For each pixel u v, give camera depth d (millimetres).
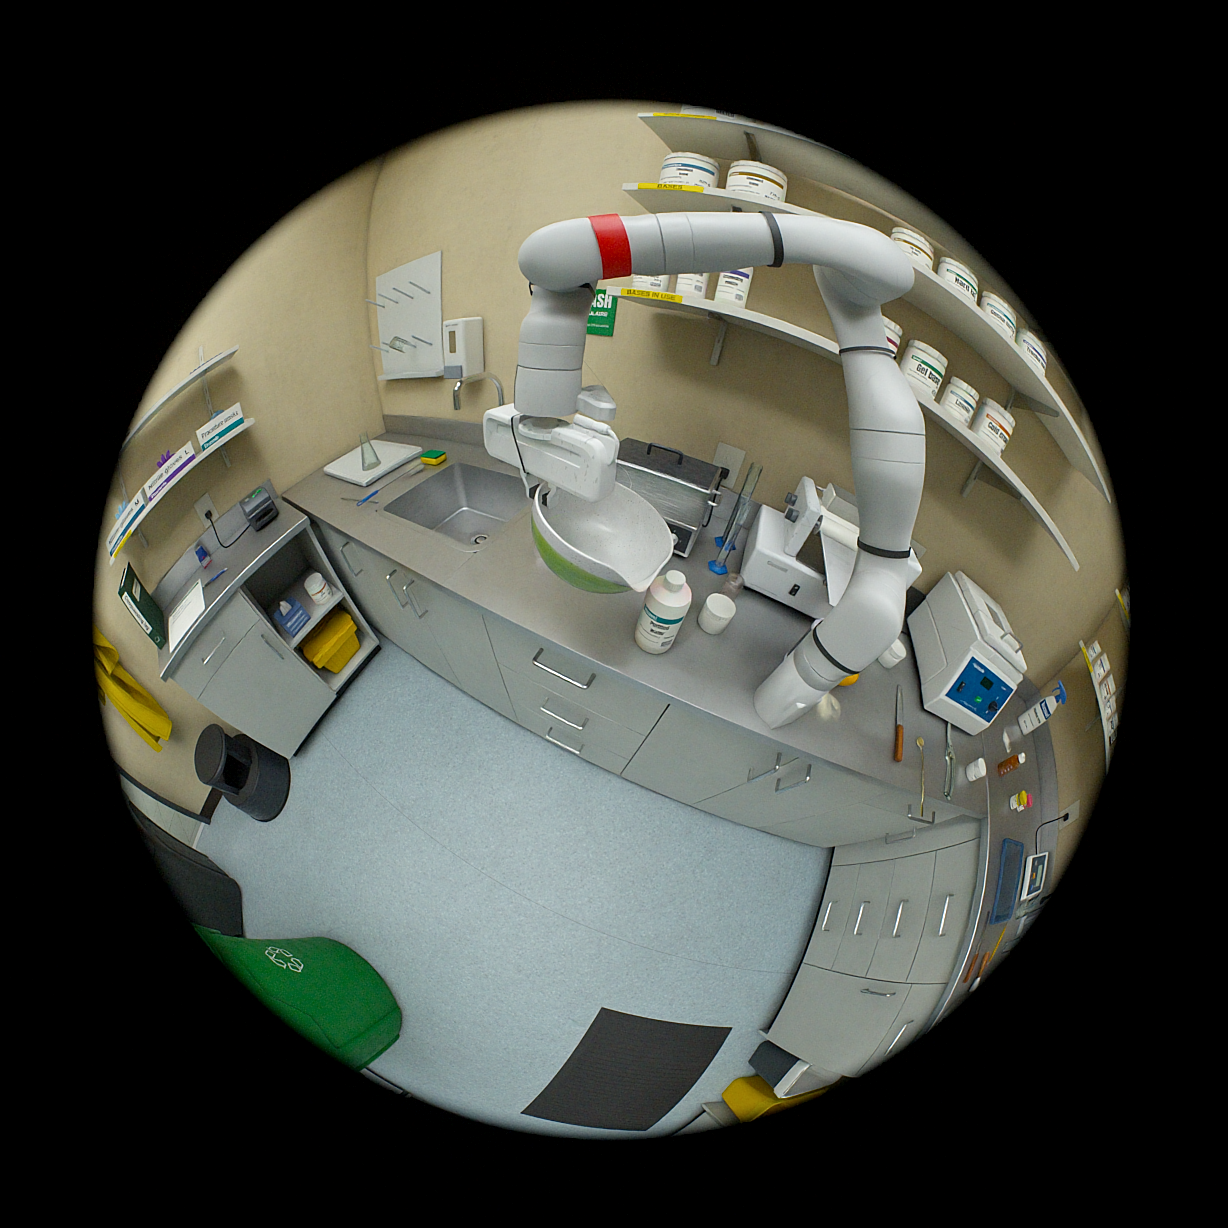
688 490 654
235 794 625
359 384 961
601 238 143
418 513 971
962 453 435
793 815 824
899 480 227
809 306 423
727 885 997
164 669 311
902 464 216
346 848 851
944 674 530
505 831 1069
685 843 1113
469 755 1242
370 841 907
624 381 766
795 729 531
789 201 216
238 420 451
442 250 521
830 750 506
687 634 644
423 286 635
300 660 948
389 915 729
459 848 989
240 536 684
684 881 1009
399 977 551
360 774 1073
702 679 581
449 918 794
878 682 620
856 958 475
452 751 1238
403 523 771
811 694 435
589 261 162
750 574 708
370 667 1407
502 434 361
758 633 669
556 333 225
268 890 546
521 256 153
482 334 761
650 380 738
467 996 579
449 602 750
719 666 604
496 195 348
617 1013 612
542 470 361
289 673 887
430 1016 460
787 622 703
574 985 692
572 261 159
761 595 749
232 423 433
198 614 456
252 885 508
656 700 638
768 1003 601
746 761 673
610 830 1128
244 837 645
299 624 928
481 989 617
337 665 1208
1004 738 518
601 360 740
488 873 949
